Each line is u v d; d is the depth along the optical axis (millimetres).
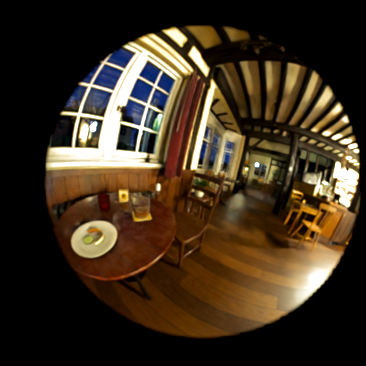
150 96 677
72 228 160
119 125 567
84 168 380
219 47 576
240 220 2000
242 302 432
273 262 885
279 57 378
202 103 1181
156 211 529
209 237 1342
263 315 249
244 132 3744
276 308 274
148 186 929
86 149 402
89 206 326
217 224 1726
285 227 1834
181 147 1067
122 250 224
